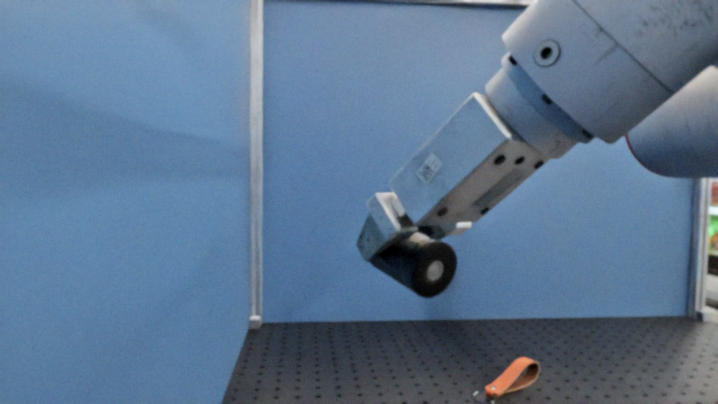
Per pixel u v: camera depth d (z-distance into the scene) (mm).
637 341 853
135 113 296
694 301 994
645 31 209
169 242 371
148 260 322
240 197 770
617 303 996
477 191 287
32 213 185
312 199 927
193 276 451
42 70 192
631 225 990
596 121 233
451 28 933
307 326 912
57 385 205
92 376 238
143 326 313
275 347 802
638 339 863
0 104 165
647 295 1001
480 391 640
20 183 177
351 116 925
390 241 303
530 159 285
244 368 715
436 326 922
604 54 218
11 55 171
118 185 270
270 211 921
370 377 689
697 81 297
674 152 324
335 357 762
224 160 617
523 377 688
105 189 252
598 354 788
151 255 328
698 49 212
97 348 244
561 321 964
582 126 235
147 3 316
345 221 935
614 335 883
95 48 239
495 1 918
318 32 911
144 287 314
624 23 211
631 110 231
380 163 935
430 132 941
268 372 702
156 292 340
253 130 890
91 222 236
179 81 397
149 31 321
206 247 509
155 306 338
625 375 707
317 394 634
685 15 203
